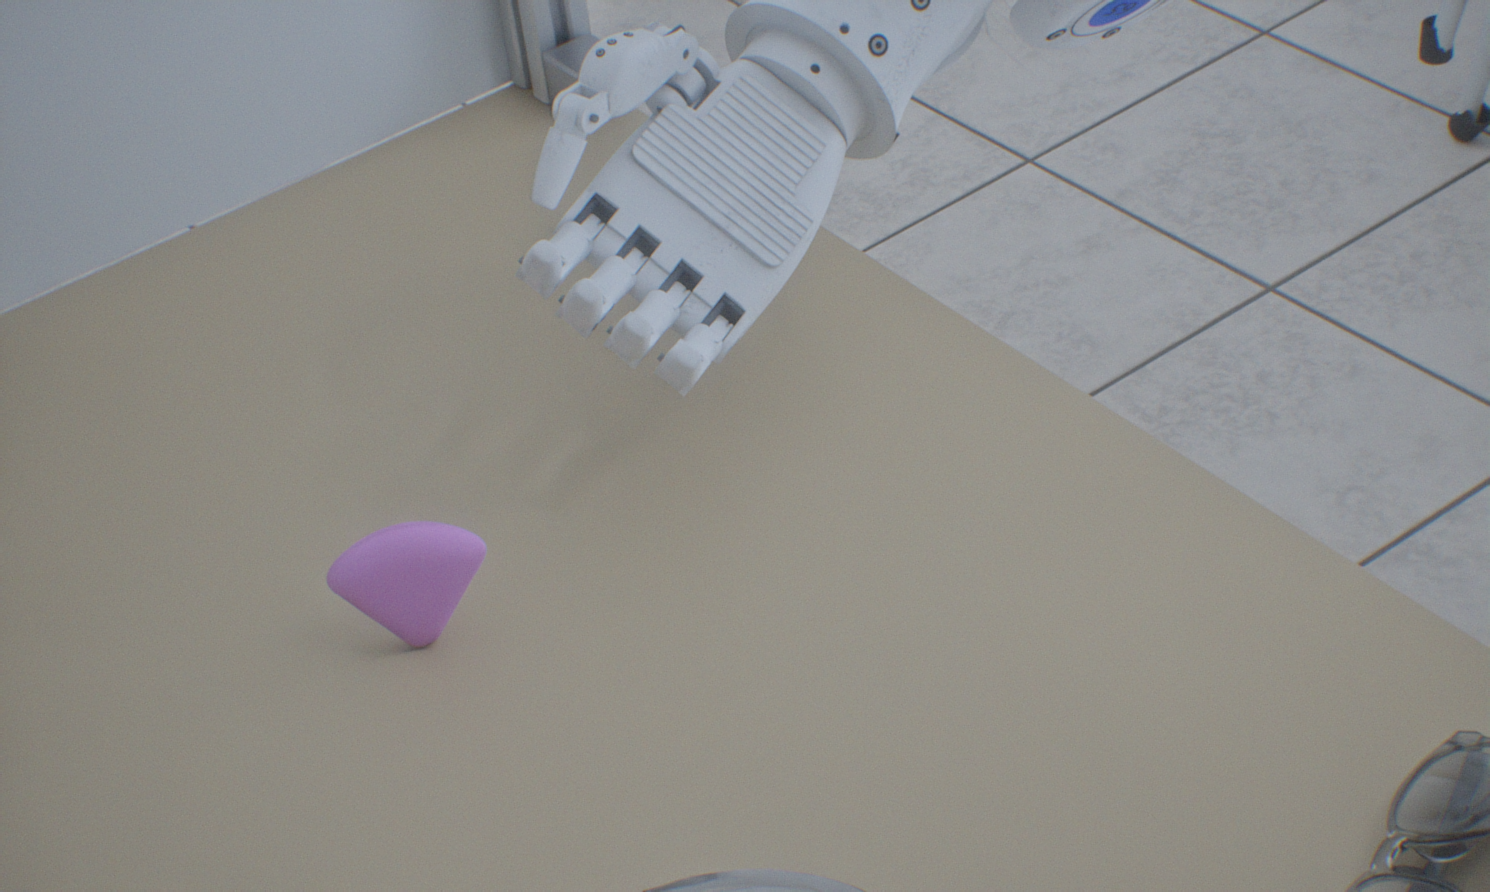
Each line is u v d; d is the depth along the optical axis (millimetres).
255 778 1068
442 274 1307
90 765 1083
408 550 1082
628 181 1146
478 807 1045
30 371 1280
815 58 1164
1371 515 2381
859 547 1134
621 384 1230
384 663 1110
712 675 1086
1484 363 2519
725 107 1160
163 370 1271
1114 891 984
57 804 1069
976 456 1169
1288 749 1027
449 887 1016
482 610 1127
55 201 1310
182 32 1311
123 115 1312
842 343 1237
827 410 1202
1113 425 1176
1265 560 1104
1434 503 2385
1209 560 1107
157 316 1303
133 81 1307
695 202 1145
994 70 2965
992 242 2733
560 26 1401
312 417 1234
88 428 1244
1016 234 2739
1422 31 2742
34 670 1127
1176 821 1006
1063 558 1117
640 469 1185
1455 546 2343
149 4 1296
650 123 1158
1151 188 2774
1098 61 2957
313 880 1026
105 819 1060
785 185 1156
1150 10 1256
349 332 1279
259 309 1300
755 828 1023
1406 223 2688
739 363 1233
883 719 1059
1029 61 2971
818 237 1300
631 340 1080
